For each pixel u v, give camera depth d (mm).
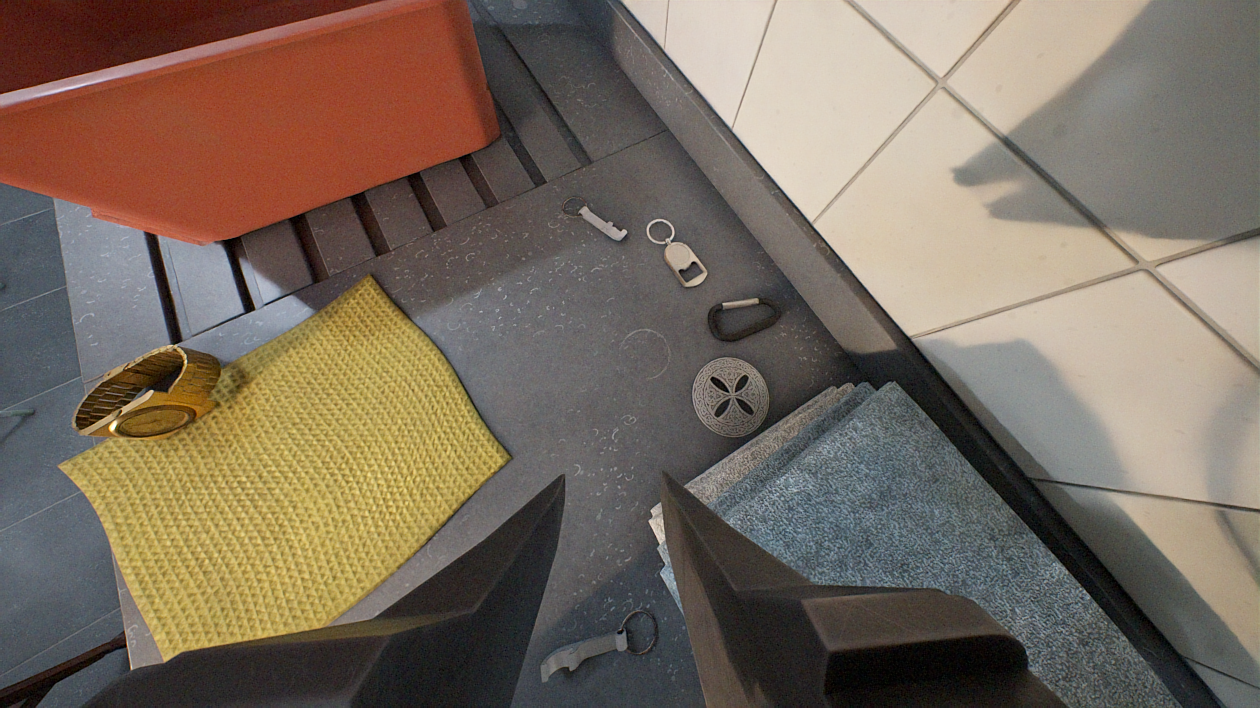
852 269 284
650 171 382
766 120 283
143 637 228
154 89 206
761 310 338
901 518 184
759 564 66
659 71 361
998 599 176
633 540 267
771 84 262
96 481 252
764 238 350
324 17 216
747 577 63
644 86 402
